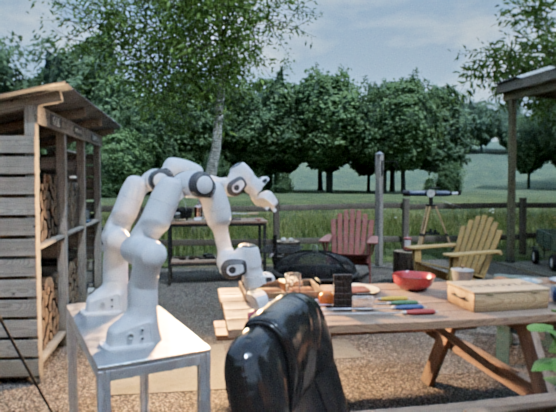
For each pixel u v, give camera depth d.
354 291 2.651
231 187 2.435
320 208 8.431
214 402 3.017
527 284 2.424
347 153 45.903
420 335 4.305
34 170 3.202
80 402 3.001
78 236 4.711
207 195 1.874
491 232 5.666
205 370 1.750
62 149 3.970
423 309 2.251
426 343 4.095
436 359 3.132
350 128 43.954
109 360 1.633
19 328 3.218
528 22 11.503
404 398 3.063
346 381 3.329
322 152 45.413
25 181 3.196
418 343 4.096
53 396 3.076
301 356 1.071
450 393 3.123
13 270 3.202
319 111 44.898
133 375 1.627
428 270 5.846
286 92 44.469
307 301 1.209
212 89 10.865
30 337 3.246
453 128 48.143
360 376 3.413
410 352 3.883
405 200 8.524
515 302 2.305
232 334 2.034
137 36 10.854
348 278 2.304
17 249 3.202
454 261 5.254
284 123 46.219
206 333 4.357
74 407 2.356
